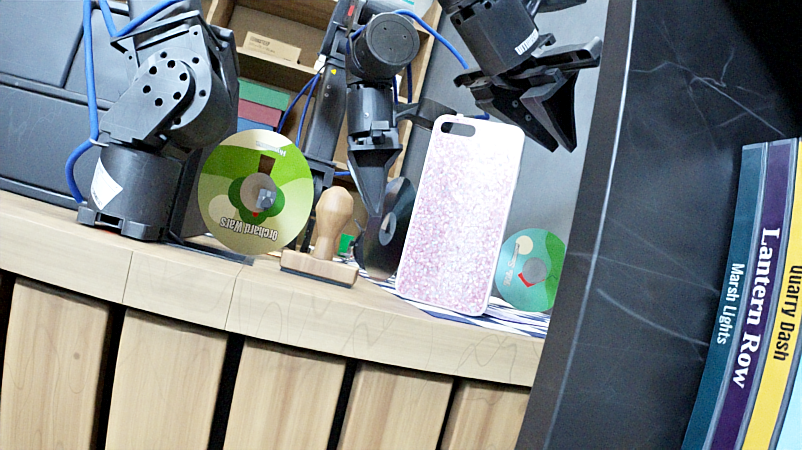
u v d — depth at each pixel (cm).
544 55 34.4
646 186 18.8
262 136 43.7
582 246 19.0
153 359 25.9
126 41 39.5
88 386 24.7
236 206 42.9
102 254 23.9
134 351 25.5
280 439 28.0
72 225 26.7
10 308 24.7
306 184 47.3
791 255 16.7
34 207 29.9
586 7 87.6
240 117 180.2
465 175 39.3
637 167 18.6
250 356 27.5
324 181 76.1
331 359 28.9
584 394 18.1
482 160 39.0
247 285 26.3
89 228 28.0
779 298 16.9
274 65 183.1
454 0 33.7
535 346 31.6
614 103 18.9
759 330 17.5
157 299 24.9
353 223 223.5
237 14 205.8
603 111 19.6
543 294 66.5
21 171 35.3
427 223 39.7
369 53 47.9
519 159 38.2
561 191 83.3
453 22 35.8
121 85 39.6
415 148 189.9
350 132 54.7
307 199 47.6
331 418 29.0
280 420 28.0
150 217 30.2
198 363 26.6
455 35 175.6
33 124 35.5
